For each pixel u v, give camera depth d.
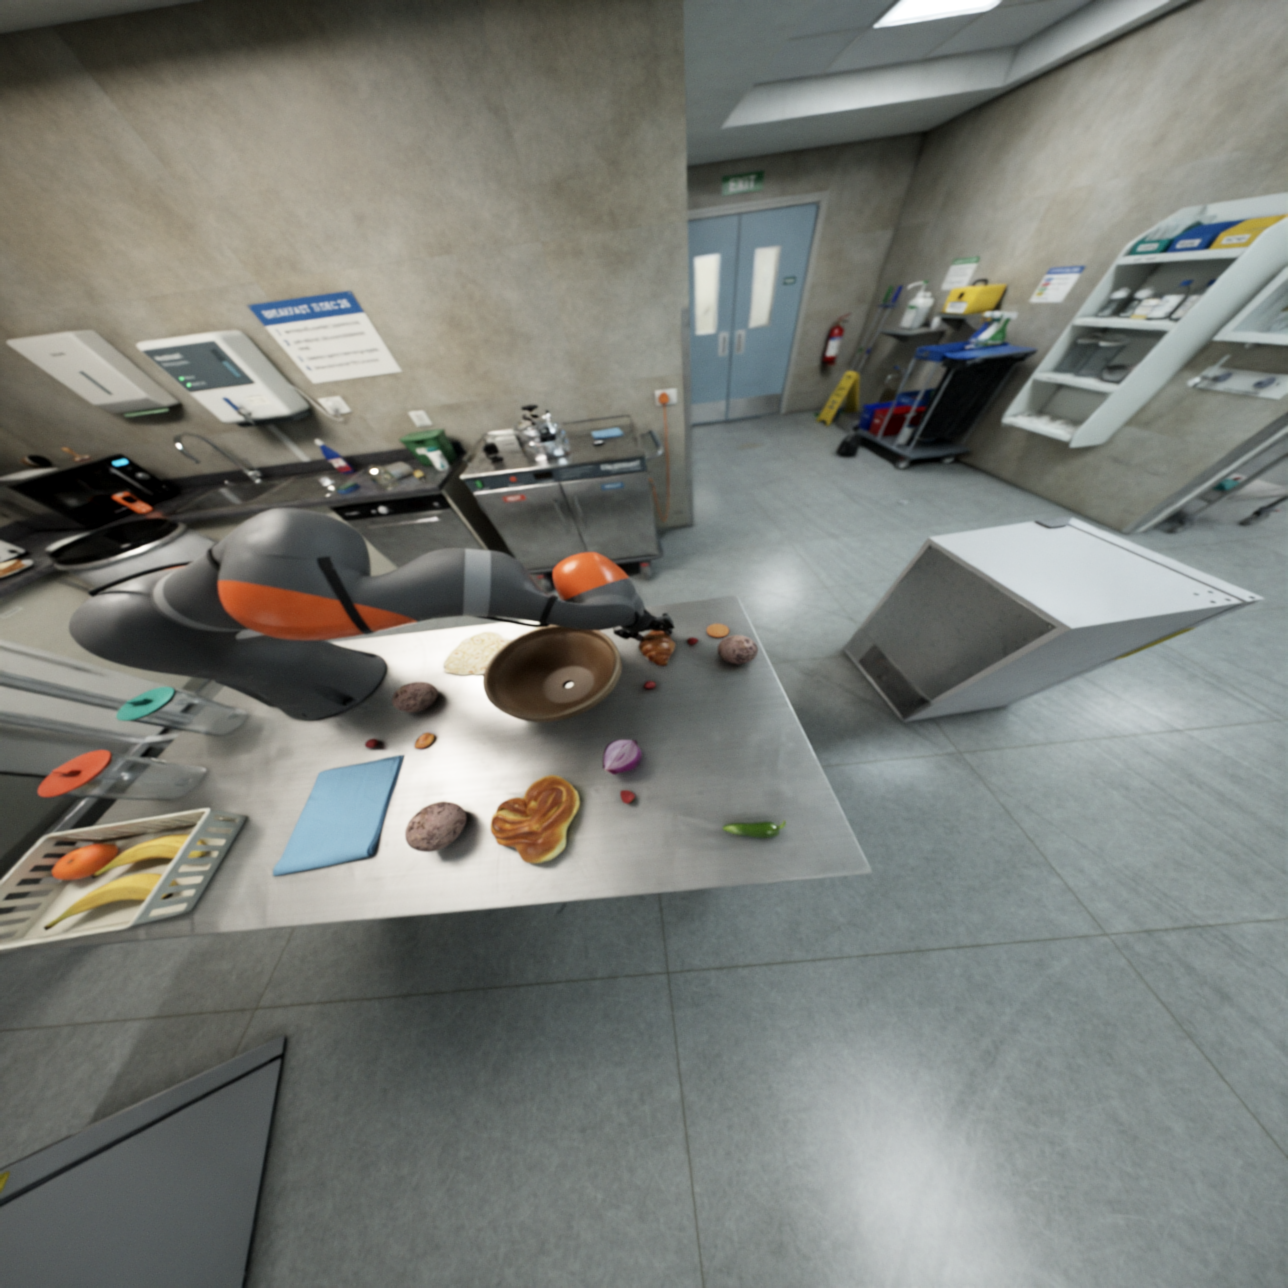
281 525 0.409
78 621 0.524
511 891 0.539
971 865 1.091
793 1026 0.894
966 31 1.916
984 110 2.466
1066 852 1.091
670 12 1.055
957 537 1.075
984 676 1.027
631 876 0.538
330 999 1.016
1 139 1.141
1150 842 1.088
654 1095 0.839
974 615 1.008
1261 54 1.477
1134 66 1.801
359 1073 0.910
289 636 0.419
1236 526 2.129
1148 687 1.450
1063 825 1.141
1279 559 1.897
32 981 1.115
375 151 1.218
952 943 0.973
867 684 1.592
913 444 3.178
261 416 1.730
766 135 2.507
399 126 1.181
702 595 2.161
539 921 1.097
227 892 0.577
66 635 1.554
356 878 0.573
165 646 0.564
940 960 0.952
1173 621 0.839
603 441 1.808
